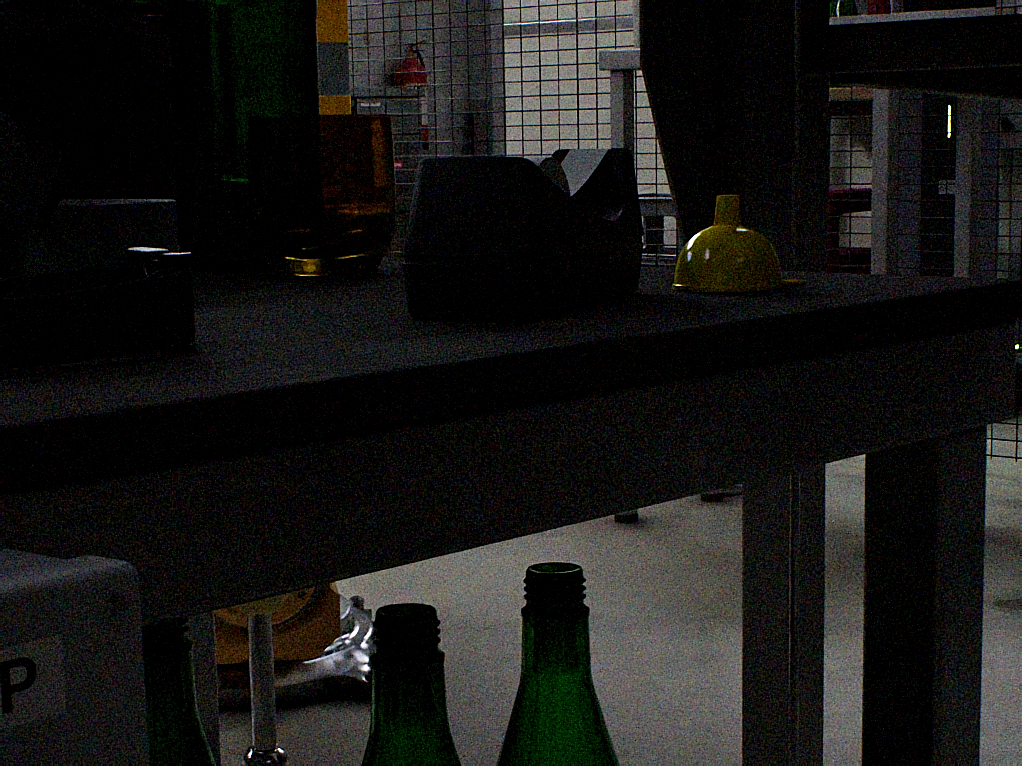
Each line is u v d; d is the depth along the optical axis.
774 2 1.902
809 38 1.895
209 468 0.636
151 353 0.757
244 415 0.638
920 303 0.925
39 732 0.517
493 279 0.843
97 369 0.709
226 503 0.642
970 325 0.961
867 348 0.905
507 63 7.120
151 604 0.625
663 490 0.807
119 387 0.657
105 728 0.532
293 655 2.404
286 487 0.660
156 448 0.614
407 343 0.770
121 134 1.824
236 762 2.458
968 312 0.957
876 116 3.385
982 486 1.011
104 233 0.995
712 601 3.222
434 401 0.700
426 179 0.854
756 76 1.927
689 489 0.819
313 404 0.659
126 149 1.824
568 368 0.750
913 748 1.016
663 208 6.293
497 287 0.843
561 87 6.979
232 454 0.643
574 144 6.978
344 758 2.463
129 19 0.872
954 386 0.963
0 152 0.906
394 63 10.326
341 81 4.491
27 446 0.581
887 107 3.369
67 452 0.591
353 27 10.096
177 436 0.620
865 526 1.016
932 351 0.945
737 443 0.840
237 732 2.581
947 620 1.000
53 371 0.706
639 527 3.826
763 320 0.838
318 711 2.665
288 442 0.656
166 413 0.616
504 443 0.735
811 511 1.998
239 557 0.649
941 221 5.054
